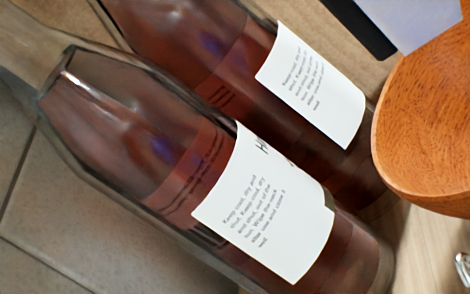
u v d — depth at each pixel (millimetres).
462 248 332
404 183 309
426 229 357
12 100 456
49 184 434
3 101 450
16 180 422
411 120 342
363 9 58
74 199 440
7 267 377
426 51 349
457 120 344
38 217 412
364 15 60
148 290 436
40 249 399
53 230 414
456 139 339
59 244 411
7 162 421
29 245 396
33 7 409
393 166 319
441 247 343
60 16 412
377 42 64
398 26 62
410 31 63
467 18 346
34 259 392
